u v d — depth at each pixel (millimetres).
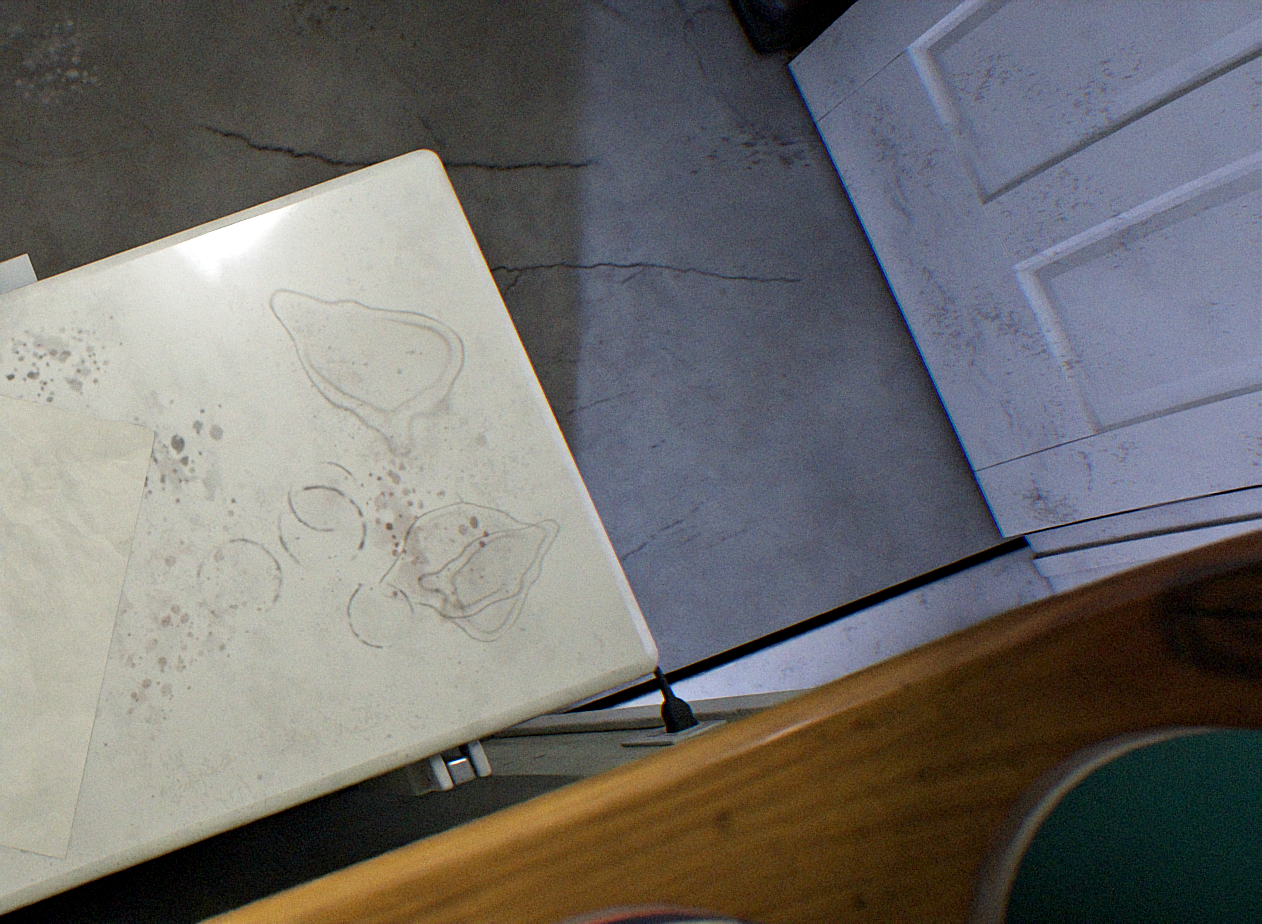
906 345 2044
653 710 1487
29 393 1151
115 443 1142
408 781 1175
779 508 1998
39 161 2101
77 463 1139
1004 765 256
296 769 1093
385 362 1156
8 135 2109
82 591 1119
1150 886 218
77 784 1090
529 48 2134
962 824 254
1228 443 1619
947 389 1998
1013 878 244
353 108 2116
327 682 1106
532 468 1138
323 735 1098
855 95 1997
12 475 1137
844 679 270
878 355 2042
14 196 2090
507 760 1630
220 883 1465
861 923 251
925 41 1850
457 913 252
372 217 1180
